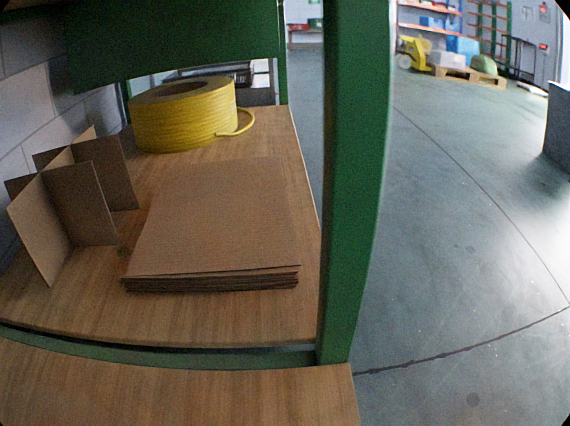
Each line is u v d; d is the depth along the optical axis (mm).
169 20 647
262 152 889
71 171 475
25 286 472
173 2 618
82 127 936
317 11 4791
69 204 515
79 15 583
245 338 407
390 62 169
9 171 558
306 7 4741
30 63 576
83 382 328
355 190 223
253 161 755
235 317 437
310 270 509
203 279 464
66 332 400
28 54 555
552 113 1197
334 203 229
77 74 690
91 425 274
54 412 274
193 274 460
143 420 296
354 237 248
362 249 256
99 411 295
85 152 586
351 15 151
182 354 403
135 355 396
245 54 724
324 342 338
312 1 4662
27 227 423
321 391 336
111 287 484
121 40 658
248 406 323
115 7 596
